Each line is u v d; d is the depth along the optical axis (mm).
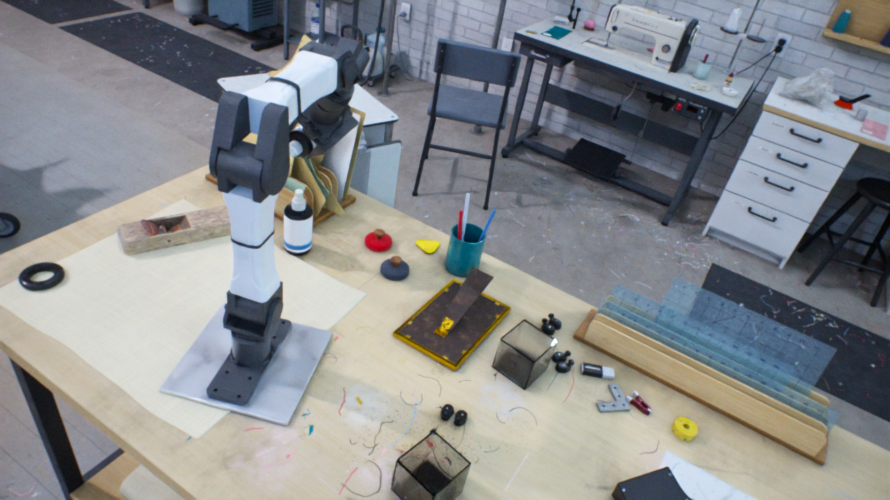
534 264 2946
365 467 945
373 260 1350
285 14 4272
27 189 2800
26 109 3361
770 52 3301
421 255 1391
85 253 1224
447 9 4200
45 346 1029
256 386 1017
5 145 3054
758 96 3434
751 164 3076
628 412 1115
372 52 4205
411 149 3670
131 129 3362
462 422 1030
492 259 1420
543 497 951
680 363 1142
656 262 3121
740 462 1063
